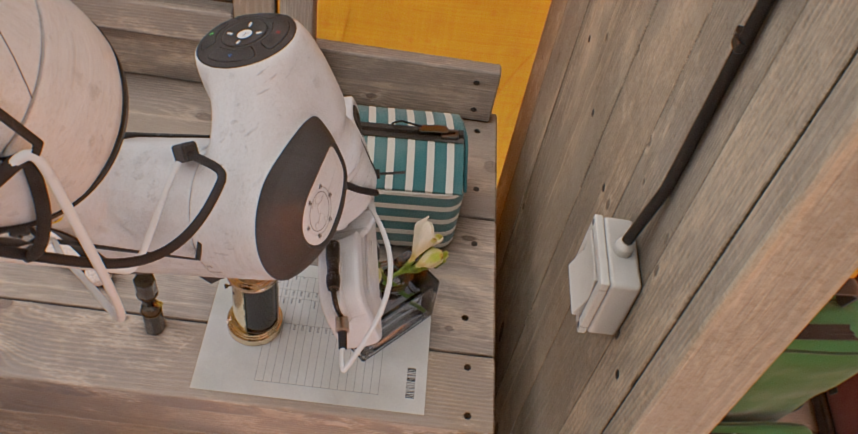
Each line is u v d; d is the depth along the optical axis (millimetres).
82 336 841
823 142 357
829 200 372
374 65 1059
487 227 1006
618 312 588
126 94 356
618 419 584
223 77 524
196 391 818
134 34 1045
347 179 578
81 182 336
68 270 890
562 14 996
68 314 855
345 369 620
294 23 549
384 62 1055
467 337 900
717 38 494
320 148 539
